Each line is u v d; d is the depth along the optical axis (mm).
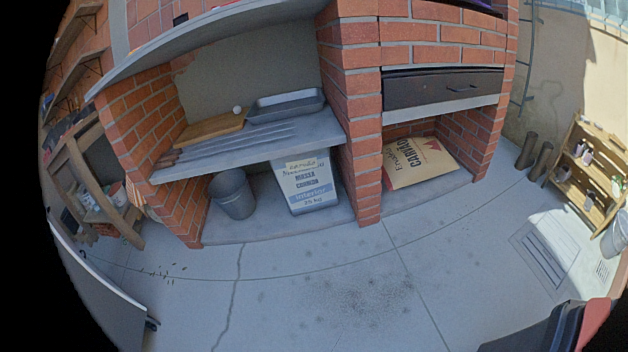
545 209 661
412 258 667
